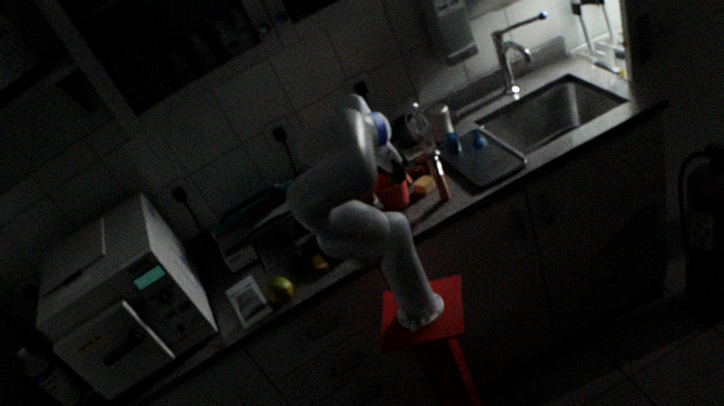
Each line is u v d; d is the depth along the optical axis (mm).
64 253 1678
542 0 1865
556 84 1956
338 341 1856
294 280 1760
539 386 2329
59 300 1524
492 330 2084
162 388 1699
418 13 1763
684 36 1741
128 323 1548
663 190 1939
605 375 2248
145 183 1812
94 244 1627
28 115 1543
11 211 1695
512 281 1963
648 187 1904
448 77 1948
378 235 1224
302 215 1084
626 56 1765
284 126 1857
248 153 1879
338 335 1840
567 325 2221
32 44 1427
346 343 1873
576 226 1904
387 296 1643
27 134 1576
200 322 1684
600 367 2277
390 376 2045
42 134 1593
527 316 2104
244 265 1890
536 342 2218
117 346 1580
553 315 2153
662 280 2261
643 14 1653
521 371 2402
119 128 1670
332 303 1750
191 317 1662
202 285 1893
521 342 2186
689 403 2051
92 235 1672
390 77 1878
